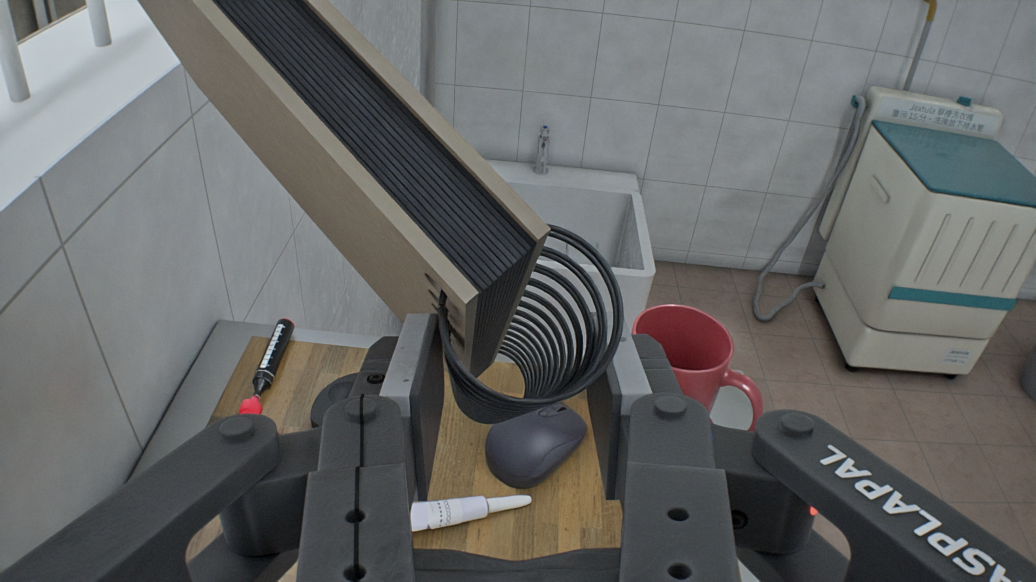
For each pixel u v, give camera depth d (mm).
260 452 96
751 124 1979
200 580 96
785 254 2243
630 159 2081
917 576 72
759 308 2121
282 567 103
